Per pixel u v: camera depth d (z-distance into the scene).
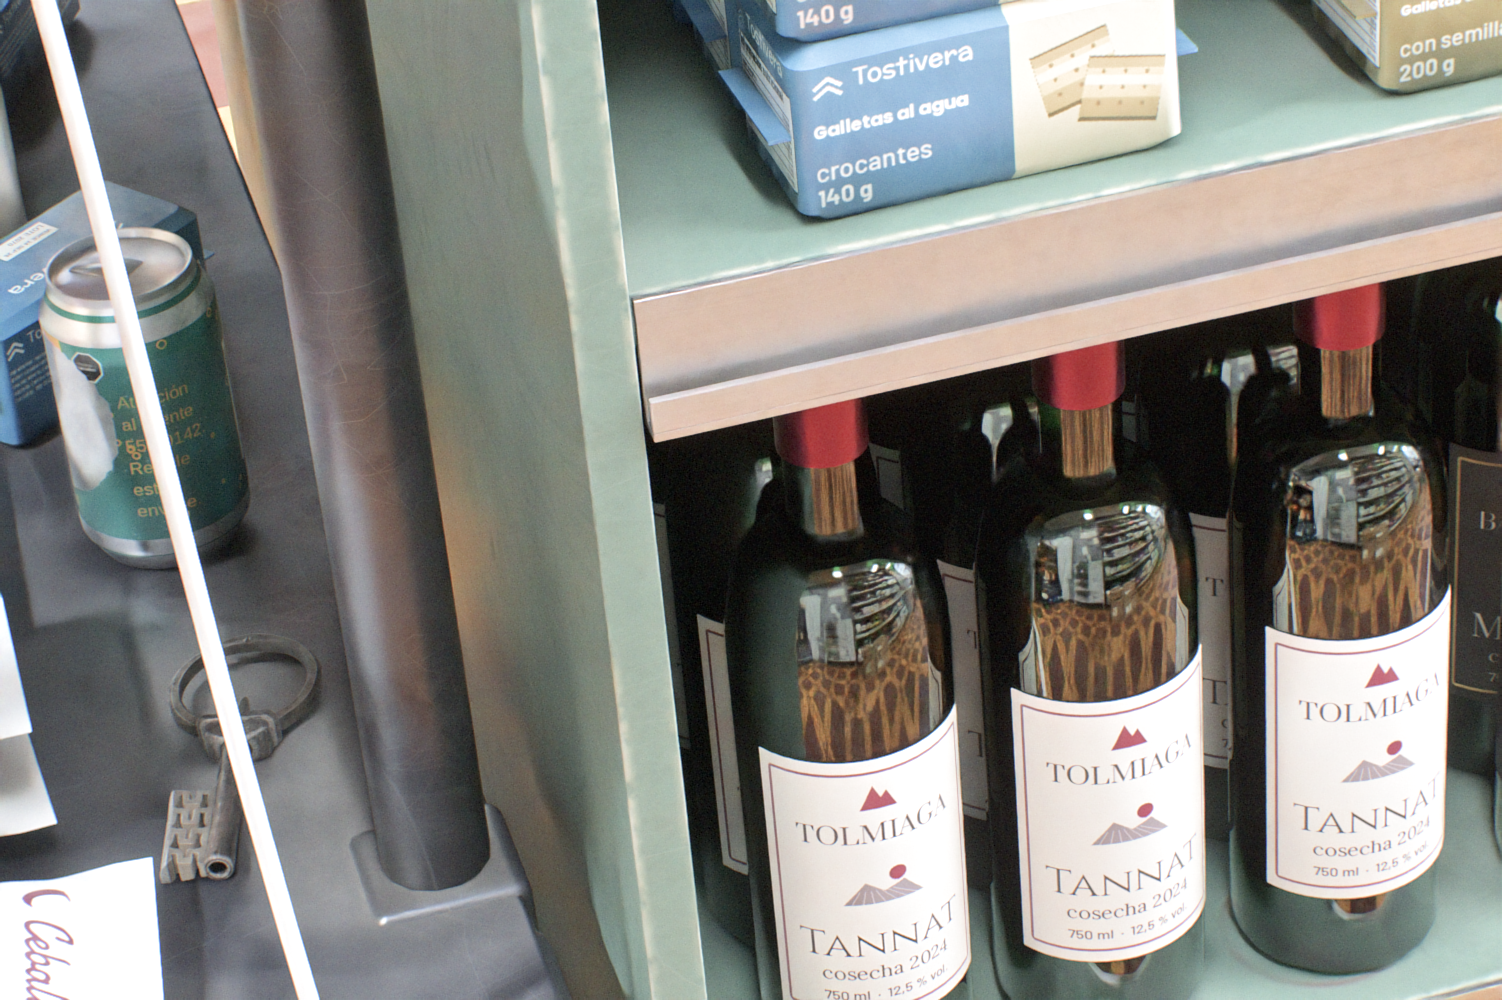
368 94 1.132
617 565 1.138
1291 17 1.216
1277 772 1.310
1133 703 1.254
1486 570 1.386
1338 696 1.283
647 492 1.128
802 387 1.121
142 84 1.815
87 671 1.413
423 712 1.245
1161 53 1.131
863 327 1.126
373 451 1.189
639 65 1.222
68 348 1.408
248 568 1.462
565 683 1.265
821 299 1.117
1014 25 1.111
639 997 1.258
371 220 1.149
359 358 1.170
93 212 1.032
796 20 1.089
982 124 1.125
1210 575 1.351
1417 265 1.163
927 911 1.278
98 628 1.436
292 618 1.432
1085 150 1.140
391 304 1.167
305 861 1.308
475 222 1.232
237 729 1.137
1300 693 1.286
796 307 1.116
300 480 1.512
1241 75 1.186
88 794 1.349
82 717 1.389
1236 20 1.217
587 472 1.120
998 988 1.362
